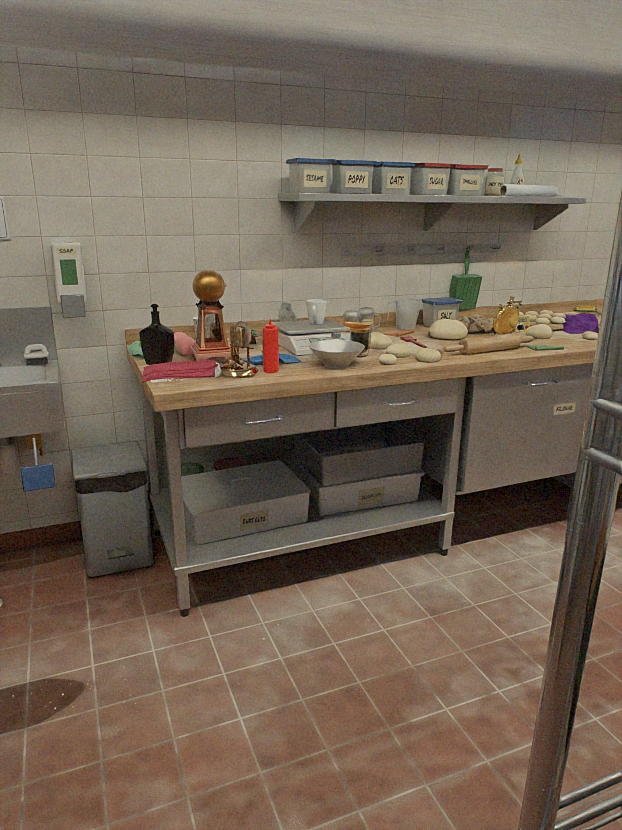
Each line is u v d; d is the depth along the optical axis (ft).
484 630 7.290
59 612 7.566
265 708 6.133
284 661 6.771
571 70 9.940
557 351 8.328
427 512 8.595
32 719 5.984
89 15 7.268
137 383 8.822
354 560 8.725
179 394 6.397
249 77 8.141
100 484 7.848
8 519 8.718
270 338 6.988
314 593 7.971
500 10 9.175
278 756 5.597
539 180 10.350
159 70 7.719
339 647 6.992
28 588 8.038
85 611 7.588
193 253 8.562
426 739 5.786
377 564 8.630
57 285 7.750
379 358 7.608
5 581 8.185
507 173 10.075
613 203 11.097
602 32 9.942
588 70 10.060
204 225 8.503
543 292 11.113
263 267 9.003
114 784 5.315
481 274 10.486
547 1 9.416
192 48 7.783
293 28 8.162
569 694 1.320
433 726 5.932
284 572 8.427
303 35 8.236
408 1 8.623
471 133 9.610
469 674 6.598
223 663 6.736
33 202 7.638
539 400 8.470
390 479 8.592
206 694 6.305
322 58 8.419
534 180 10.313
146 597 7.868
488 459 8.446
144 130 7.861
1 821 4.989
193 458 9.509
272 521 8.061
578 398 8.743
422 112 9.200
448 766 5.507
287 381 6.827
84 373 8.500
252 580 8.241
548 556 8.856
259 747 5.689
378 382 7.280
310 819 5.021
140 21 7.481
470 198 8.985
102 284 8.236
